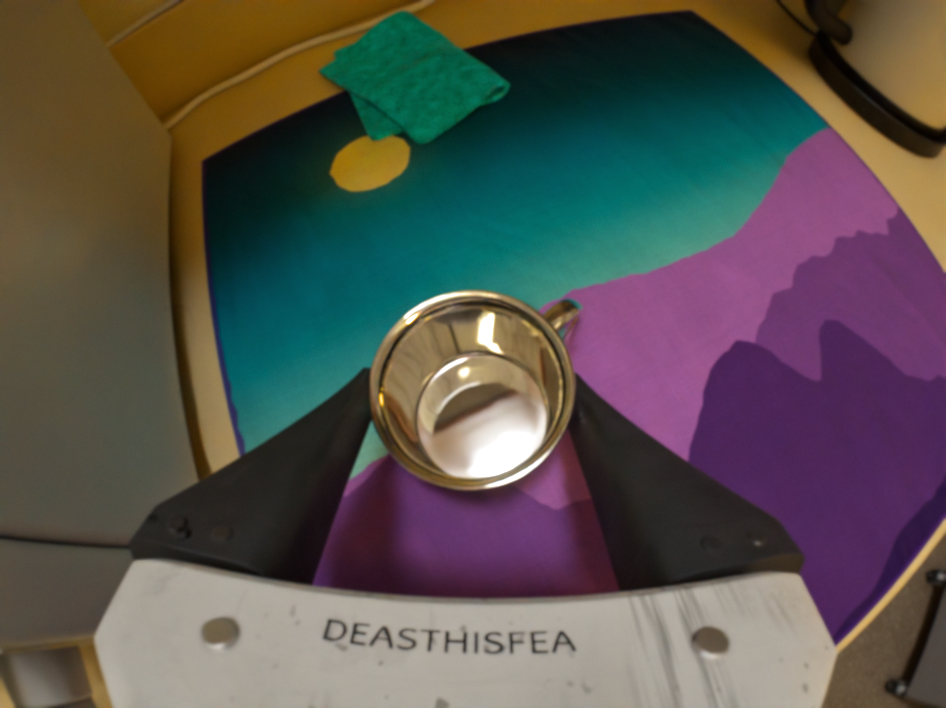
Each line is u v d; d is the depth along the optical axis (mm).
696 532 78
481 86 258
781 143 250
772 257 218
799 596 53
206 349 223
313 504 93
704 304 210
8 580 59
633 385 199
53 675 71
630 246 225
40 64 111
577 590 169
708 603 54
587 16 316
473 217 238
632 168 244
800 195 233
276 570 71
